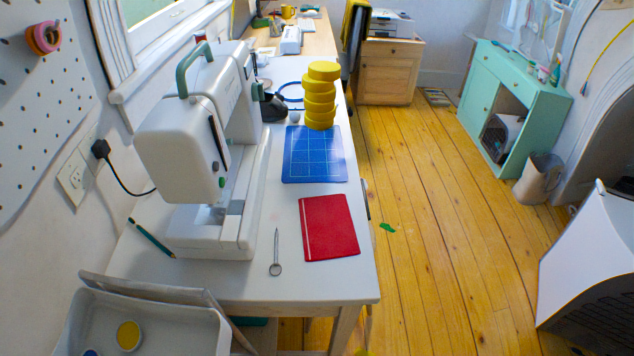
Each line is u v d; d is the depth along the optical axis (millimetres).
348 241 522
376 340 1036
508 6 1809
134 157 626
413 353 984
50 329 285
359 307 473
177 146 315
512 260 1255
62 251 358
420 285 1206
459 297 1145
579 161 1211
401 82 2225
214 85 402
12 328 240
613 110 934
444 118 2275
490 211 1513
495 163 1703
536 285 1118
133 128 597
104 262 487
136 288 341
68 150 393
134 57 574
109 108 520
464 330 1027
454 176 1742
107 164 519
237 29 1580
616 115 955
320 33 1583
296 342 1038
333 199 601
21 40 244
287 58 1230
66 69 348
